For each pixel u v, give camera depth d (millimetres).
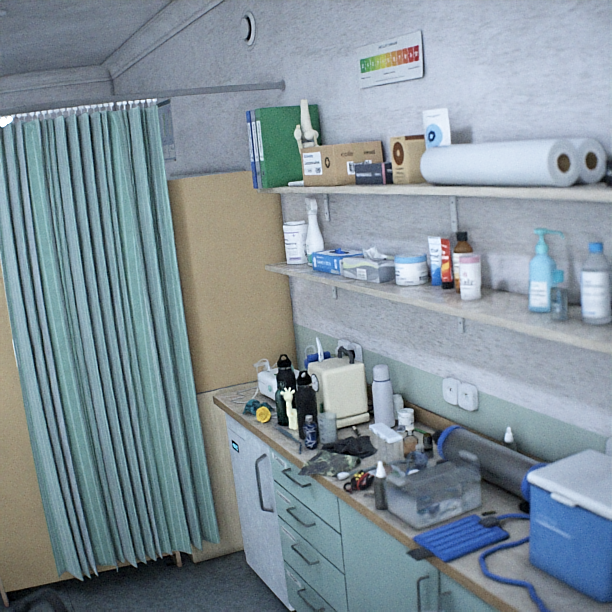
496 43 2020
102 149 2955
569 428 2030
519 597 1573
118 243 3057
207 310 3450
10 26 4085
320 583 2596
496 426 2341
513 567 1703
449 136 2151
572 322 1747
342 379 2721
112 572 3528
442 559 1774
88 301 3113
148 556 3480
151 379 3232
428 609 1921
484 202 2214
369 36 2606
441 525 1961
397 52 2466
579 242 1886
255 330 3564
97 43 5210
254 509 3164
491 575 1665
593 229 1832
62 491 3135
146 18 4589
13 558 3193
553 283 1864
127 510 3264
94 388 3122
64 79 6206
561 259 1959
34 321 2936
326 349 3374
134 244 3131
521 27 1914
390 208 2696
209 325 3464
